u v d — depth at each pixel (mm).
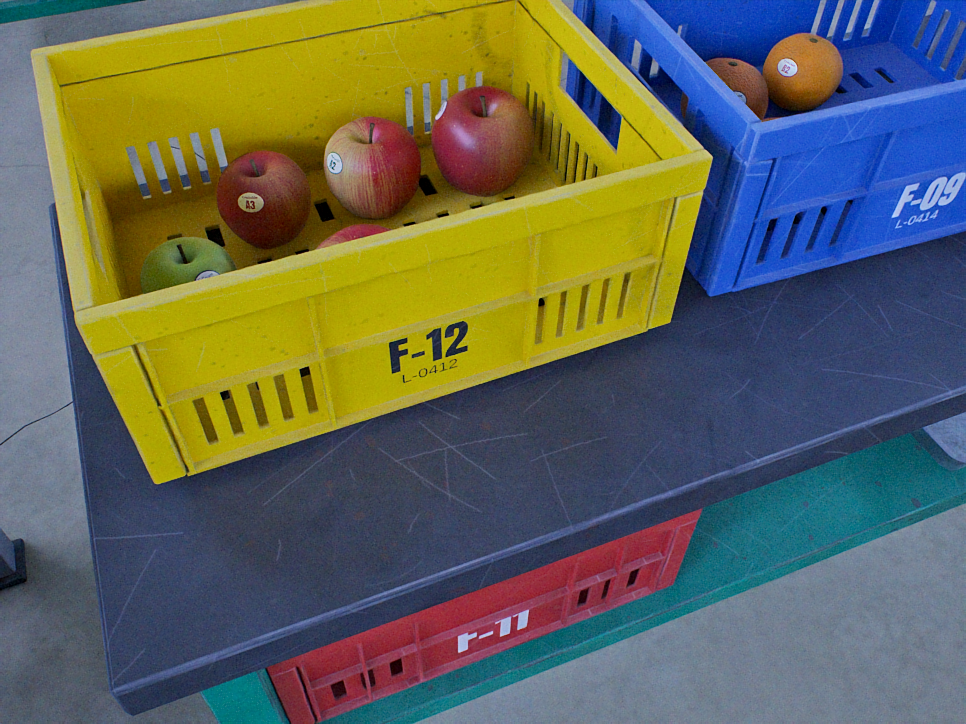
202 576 558
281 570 562
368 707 831
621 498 601
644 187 569
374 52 747
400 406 632
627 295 660
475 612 786
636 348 692
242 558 567
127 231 749
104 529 579
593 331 674
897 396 664
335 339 567
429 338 603
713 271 697
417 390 639
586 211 563
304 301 533
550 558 602
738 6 873
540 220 552
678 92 904
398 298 563
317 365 578
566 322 652
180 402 541
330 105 767
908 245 760
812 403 659
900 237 760
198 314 496
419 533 581
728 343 697
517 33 783
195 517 586
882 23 956
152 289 638
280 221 701
